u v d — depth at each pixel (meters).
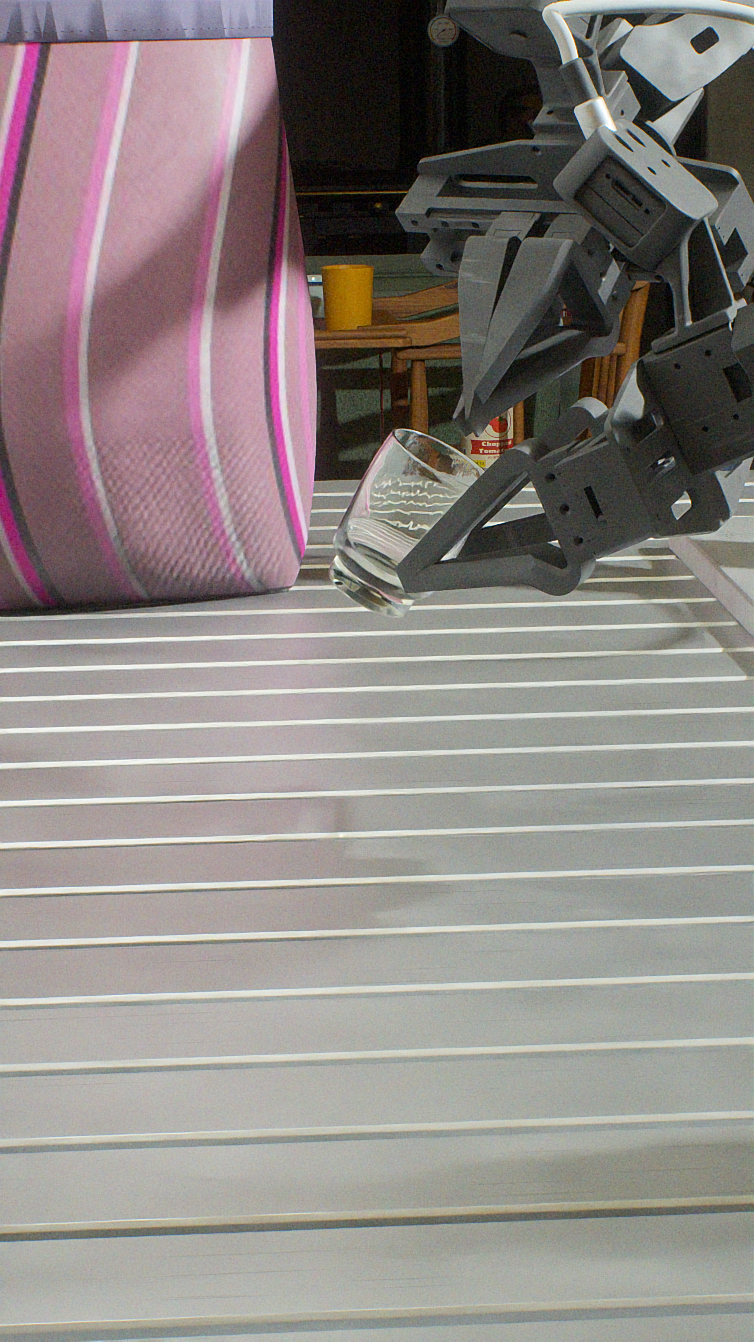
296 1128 0.856
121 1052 0.919
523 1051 0.919
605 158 1.086
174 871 1.107
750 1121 0.864
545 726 1.315
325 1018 0.947
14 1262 0.768
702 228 1.101
